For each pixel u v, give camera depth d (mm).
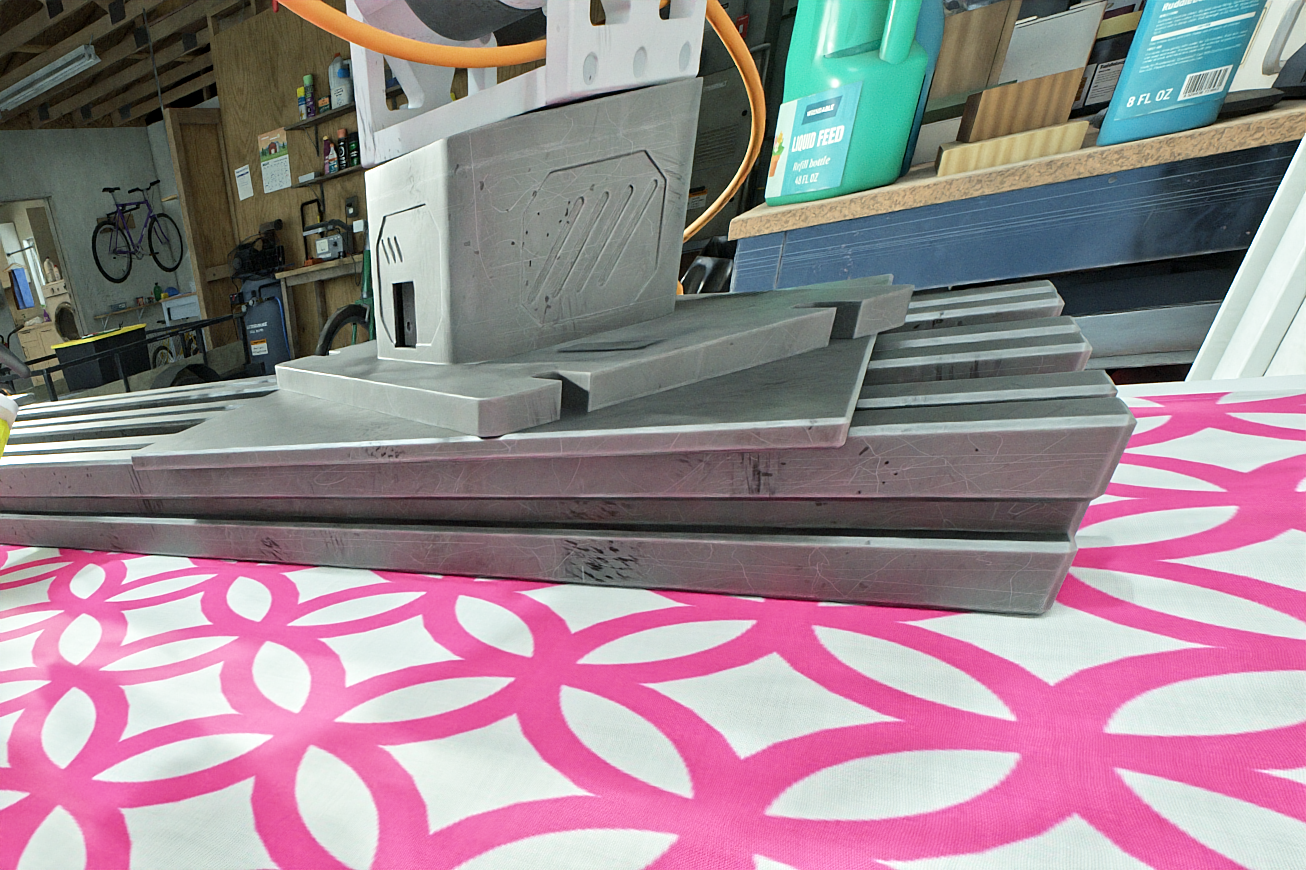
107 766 175
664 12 206
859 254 690
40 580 311
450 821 135
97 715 198
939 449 146
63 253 8101
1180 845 102
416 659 189
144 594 271
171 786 163
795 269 722
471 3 196
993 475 144
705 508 182
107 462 293
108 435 376
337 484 234
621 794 132
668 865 117
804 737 136
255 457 228
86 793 167
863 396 169
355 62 226
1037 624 150
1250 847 100
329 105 5048
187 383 4219
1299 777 107
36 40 6314
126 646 233
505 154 194
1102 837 105
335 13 154
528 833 129
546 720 156
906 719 134
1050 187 605
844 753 130
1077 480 137
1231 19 520
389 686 180
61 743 189
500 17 202
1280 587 145
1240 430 206
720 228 5559
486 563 218
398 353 259
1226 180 555
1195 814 106
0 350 309
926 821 114
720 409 162
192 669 210
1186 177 564
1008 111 656
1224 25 523
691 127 203
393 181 229
